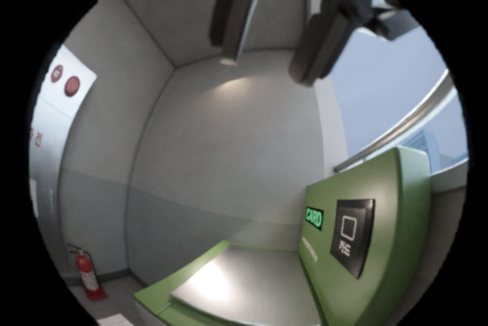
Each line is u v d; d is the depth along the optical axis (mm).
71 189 293
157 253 646
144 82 862
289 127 699
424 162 61
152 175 817
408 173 70
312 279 233
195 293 161
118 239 647
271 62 887
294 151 657
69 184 279
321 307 128
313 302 142
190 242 632
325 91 717
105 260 424
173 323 70
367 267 82
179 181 750
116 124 689
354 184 173
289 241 542
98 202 531
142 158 895
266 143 701
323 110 684
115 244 597
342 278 122
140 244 690
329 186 286
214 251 416
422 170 61
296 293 184
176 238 653
